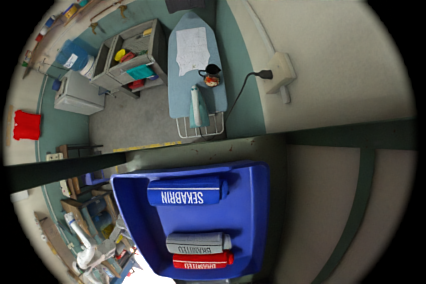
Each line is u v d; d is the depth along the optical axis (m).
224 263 0.222
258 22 0.254
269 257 0.279
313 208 0.183
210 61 0.705
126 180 0.248
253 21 0.293
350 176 0.102
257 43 0.332
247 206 0.277
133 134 1.582
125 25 0.676
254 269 0.212
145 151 0.281
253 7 0.248
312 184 0.198
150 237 0.265
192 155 0.281
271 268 0.278
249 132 0.635
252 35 0.344
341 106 0.115
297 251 0.195
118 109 1.585
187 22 0.708
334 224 0.112
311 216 0.184
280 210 0.280
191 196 0.222
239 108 0.767
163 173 0.201
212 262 0.225
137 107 1.585
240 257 0.273
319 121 0.173
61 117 0.939
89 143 1.582
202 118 0.627
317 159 0.186
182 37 0.702
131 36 0.829
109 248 0.670
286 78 0.213
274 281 0.247
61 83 0.680
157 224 0.277
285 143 0.281
